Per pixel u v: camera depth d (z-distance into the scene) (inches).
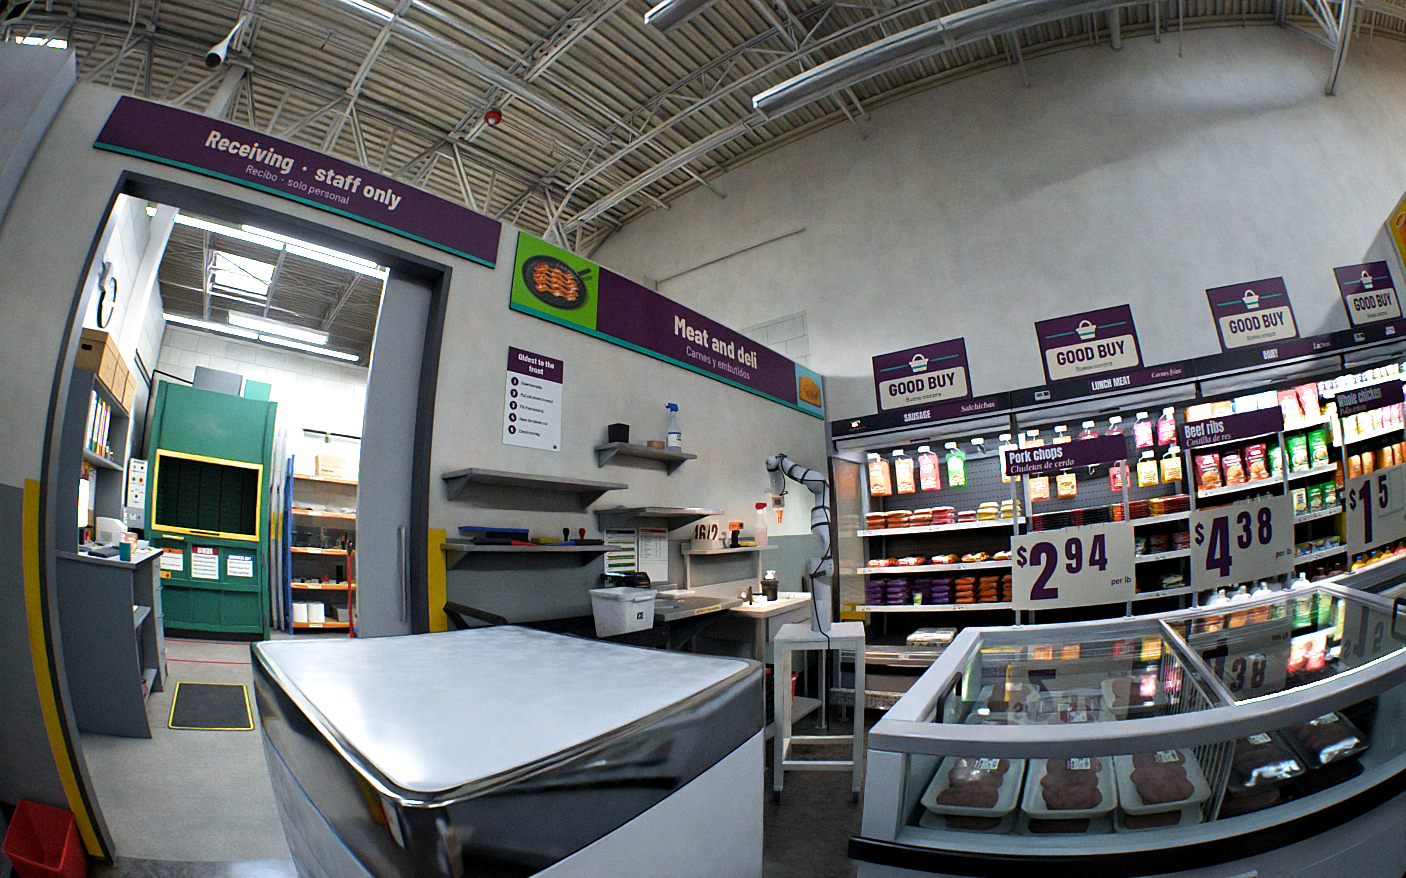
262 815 45.14
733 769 28.73
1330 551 49.30
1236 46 72.74
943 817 29.82
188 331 153.15
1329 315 64.15
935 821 31.32
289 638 158.92
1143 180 110.33
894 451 140.61
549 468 87.05
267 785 54.33
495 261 82.29
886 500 155.76
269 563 176.55
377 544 65.32
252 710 82.58
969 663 48.03
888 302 168.77
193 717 65.12
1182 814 18.49
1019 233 139.84
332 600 198.37
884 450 151.03
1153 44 99.54
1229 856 11.14
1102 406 89.85
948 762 35.74
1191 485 43.55
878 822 29.59
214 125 41.70
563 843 16.64
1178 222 102.88
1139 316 112.83
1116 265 117.99
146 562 65.82
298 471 186.10
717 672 32.29
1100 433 115.42
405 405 72.06
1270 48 60.19
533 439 85.13
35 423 22.46
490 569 74.99
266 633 143.92
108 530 70.22
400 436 70.82
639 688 28.70
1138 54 104.88
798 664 143.74
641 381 108.37
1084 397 92.35
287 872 35.04
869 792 30.66
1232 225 89.15
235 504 164.07
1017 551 58.04
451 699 23.90
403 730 18.44
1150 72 102.89
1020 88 138.66
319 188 57.03
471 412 76.47
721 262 220.05
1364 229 46.99
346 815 14.42
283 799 21.52
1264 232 80.60
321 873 17.62
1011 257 141.42
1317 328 68.17
